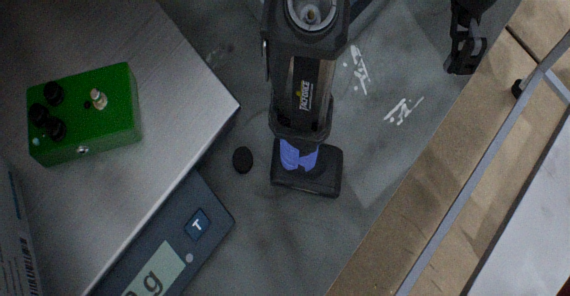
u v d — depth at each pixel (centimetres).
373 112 70.0
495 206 165.8
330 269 62.8
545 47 188.0
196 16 68.9
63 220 52.5
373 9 71.3
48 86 51.3
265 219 63.0
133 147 56.4
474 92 176.5
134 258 54.4
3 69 55.6
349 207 65.5
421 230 158.7
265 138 66.0
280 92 40.8
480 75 179.0
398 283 152.5
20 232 48.8
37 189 52.8
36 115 50.2
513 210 73.6
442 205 162.4
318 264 62.7
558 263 71.8
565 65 187.5
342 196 65.8
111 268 52.9
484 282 68.9
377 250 154.2
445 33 75.9
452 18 64.8
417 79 72.8
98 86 54.1
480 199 165.5
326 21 33.6
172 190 56.3
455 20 64.1
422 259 135.6
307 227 63.7
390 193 67.2
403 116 70.7
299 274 61.9
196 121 58.8
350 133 68.5
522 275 70.2
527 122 177.3
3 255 43.3
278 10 34.0
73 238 52.2
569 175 76.3
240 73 67.9
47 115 51.6
